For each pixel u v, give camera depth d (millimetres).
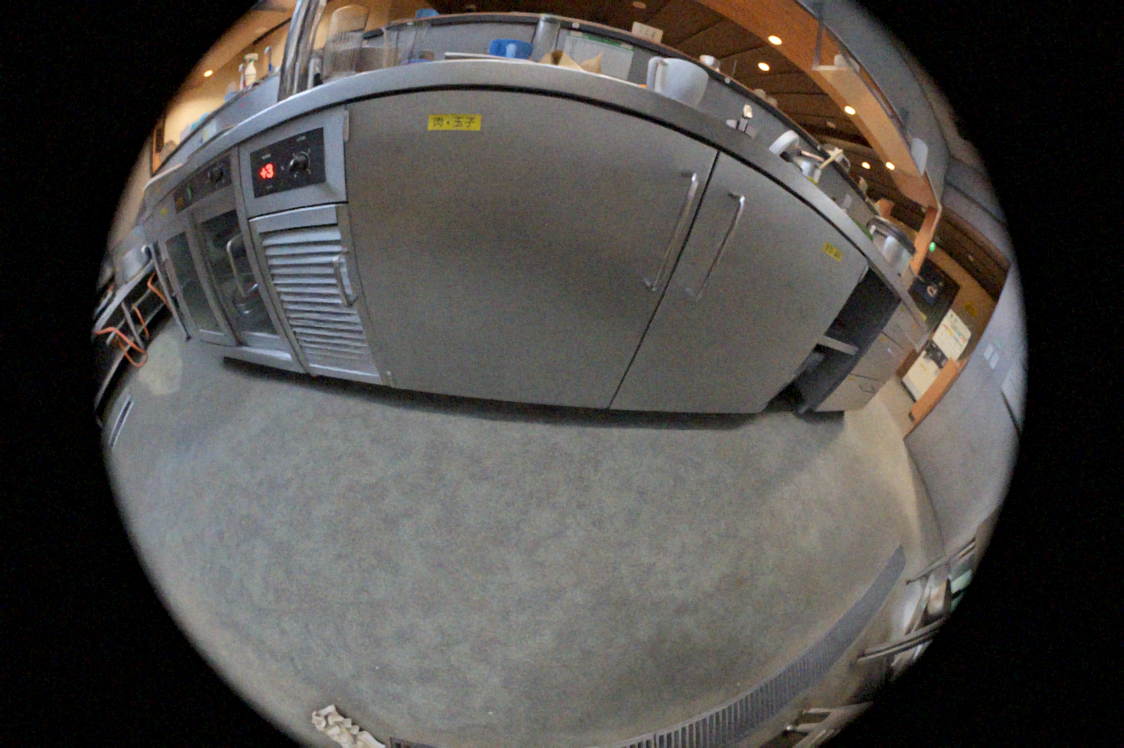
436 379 612
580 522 585
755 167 337
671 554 541
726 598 443
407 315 484
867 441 968
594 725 201
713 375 649
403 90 241
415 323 499
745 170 312
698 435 848
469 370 595
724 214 369
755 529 596
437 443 666
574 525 578
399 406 719
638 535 575
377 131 253
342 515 451
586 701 254
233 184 206
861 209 799
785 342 578
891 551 407
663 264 390
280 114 162
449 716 179
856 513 609
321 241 370
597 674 309
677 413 908
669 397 700
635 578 491
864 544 487
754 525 606
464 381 620
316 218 326
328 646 207
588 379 632
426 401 755
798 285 458
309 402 633
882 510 596
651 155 313
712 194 348
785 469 776
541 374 614
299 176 261
